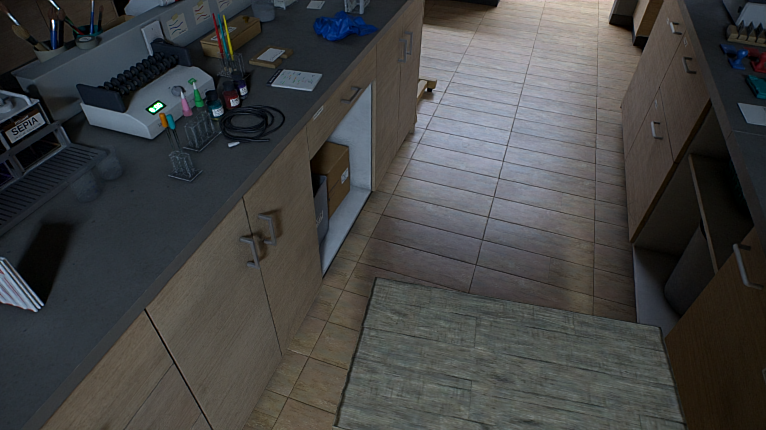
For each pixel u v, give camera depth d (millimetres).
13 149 1043
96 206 1025
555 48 3861
